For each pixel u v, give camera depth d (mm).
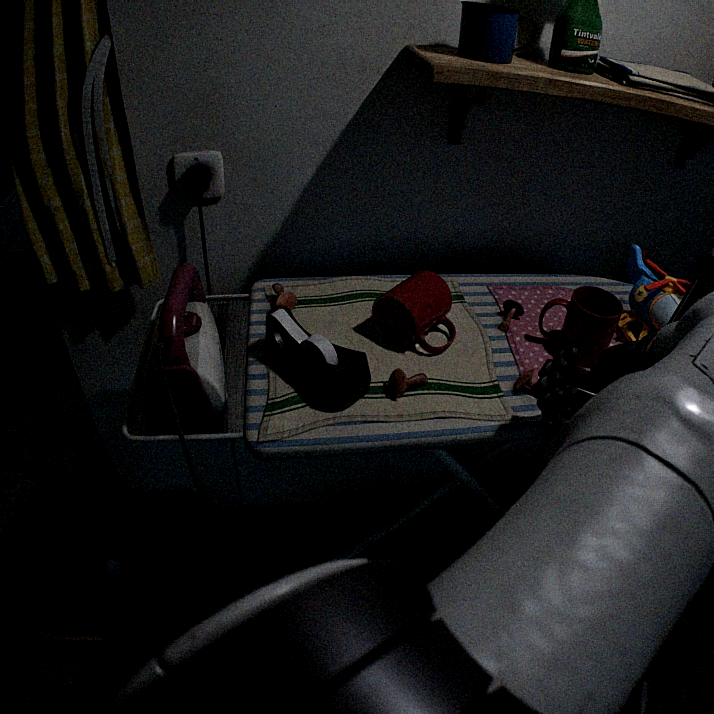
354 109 791
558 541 112
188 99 739
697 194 965
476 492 1021
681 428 132
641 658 96
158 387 609
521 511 128
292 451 633
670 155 899
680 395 140
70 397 1817
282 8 669
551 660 89
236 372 745
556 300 752
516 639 93
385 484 1469
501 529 125
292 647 79
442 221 949
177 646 81
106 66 649
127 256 864
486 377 737
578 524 115
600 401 156
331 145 827
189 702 70
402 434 653
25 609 1180
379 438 647
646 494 120
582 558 108
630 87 665
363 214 919
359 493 1481
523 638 93
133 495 1367
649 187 945
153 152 785
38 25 585
